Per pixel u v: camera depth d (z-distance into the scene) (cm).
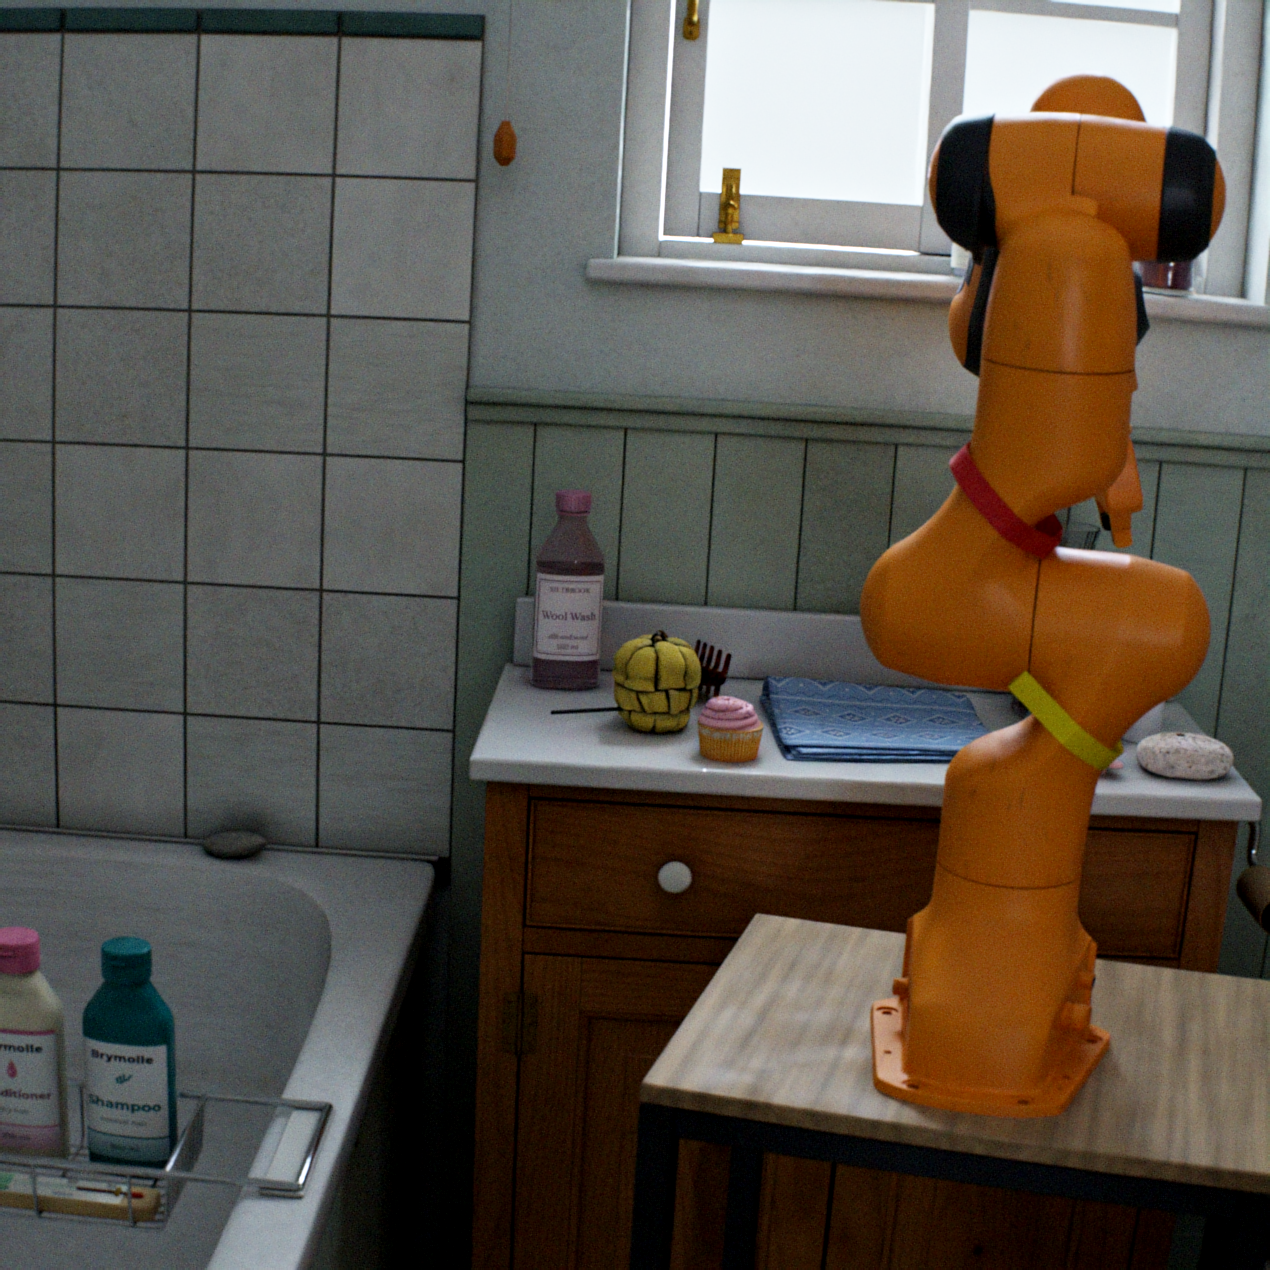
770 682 213.1
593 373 222.5
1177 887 194.5
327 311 221.2
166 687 231.3
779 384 222.0
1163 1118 144.7
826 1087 148.5
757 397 222.5
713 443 222.5
